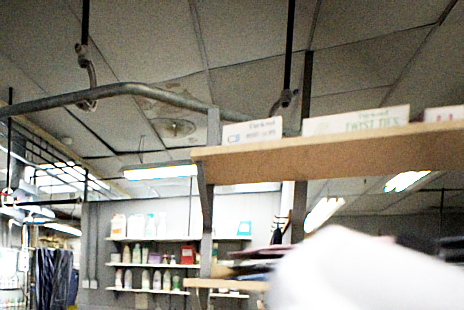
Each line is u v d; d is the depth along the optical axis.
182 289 3.602
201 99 2.511
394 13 1.640
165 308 3.682
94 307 4.015
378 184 4.339
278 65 2.088
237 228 3.127
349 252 0.267
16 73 2.283
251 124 0.746
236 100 2.489
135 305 3.824
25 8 1.699
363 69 2.077
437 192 4.572
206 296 0.943
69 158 4.036
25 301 3.954
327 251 0.266
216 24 1.759
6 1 1.662
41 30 1.839
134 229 3.608
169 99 0.940
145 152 3.624
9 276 3.696
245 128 0.752
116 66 2.138
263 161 0.746
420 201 4.990
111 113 2.762
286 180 0.872
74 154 3.486
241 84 2.293
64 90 2.443
